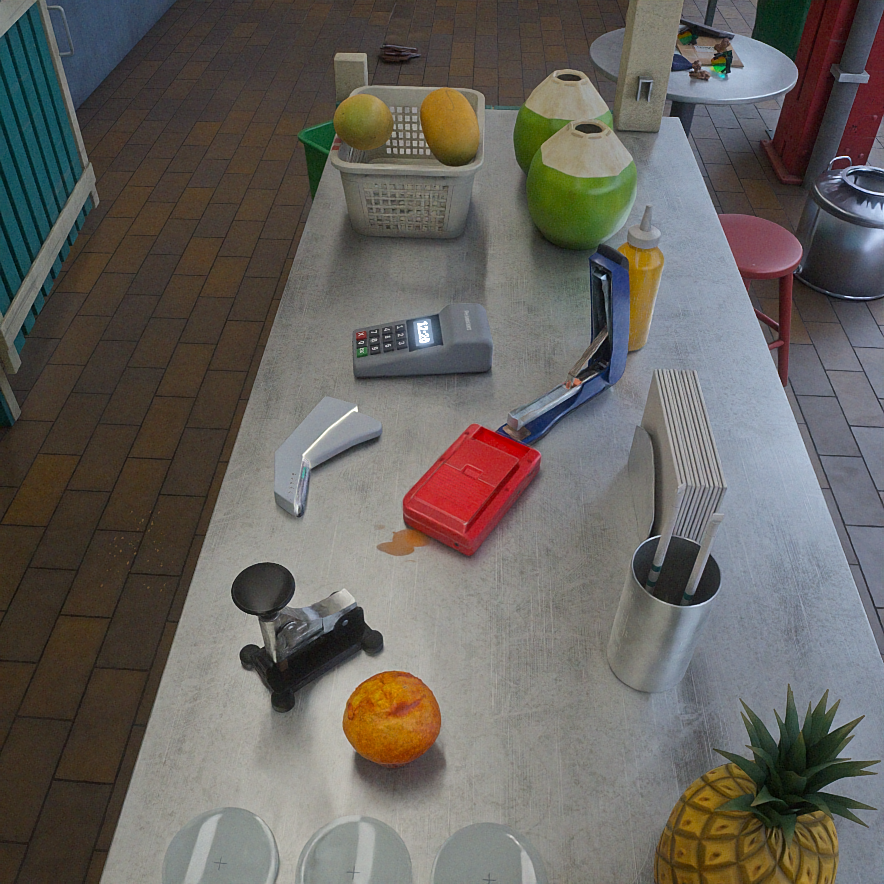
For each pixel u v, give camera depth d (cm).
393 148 149.4
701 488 74.4
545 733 70.3
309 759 68.4
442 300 115.5
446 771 67.8
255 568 66.7
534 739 69.9
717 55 233.7
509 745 69.5
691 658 75.6
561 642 76.8
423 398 100.8
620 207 119.3
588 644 76.6
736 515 88.1
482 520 83.7
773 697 72.8
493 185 139.7
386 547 84.4
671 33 143.5
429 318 105.8
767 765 49.6
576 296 116.7
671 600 74.5
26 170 233.2
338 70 160.8
